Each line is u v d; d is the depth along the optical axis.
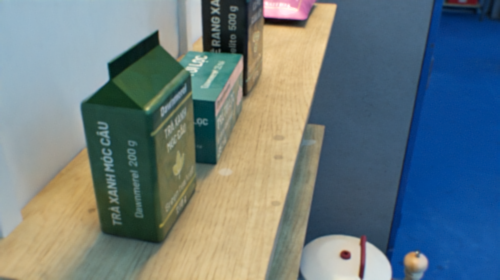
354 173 1.337
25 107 0.422
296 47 0.824
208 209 0.429
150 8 0.655
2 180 0.382
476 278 2.644
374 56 1.175
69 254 0.377
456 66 5.531
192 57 0.565
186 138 0.408
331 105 1.257
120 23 0.576
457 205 3.222
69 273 0.359
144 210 0.373
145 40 0.370
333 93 1.241
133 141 0.345
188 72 0.396
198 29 0.869
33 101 0.432
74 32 0.483
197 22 0.859
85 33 0.503
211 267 0.366
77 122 0.507
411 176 3.522
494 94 4.844
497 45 6.223
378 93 1.216
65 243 0.388
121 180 0.365
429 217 3.106
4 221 0.390
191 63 0.547
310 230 1.459
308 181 1.015
